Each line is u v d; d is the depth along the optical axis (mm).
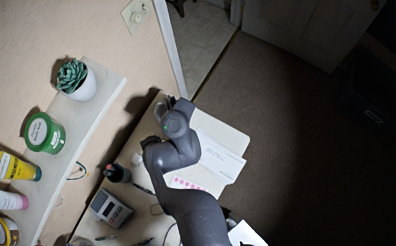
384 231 1348
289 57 1896
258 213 1554
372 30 1166
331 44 1506
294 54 1875
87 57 543
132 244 869
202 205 496
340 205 1495
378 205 1437
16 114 419
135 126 1067
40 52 412
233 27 2023
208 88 1861
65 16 425
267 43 1950
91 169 867
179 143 667
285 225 1506
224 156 947
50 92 499
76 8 440
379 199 1452
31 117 429
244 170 1655
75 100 480
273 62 1891
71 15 439
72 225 898
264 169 1645
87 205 964
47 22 388
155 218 898
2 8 267
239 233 981
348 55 1646
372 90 1664
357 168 1564
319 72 1836
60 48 463
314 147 1656
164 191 575
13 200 389
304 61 1876
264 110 1774
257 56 1917
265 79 1850
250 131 1736
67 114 500
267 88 1825
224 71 1895
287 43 1803
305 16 1424
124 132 992
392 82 1423
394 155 1543
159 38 861
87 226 900
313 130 1695
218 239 433
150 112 1033
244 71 1883
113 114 839
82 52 539
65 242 890
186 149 679
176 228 880
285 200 1562
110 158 982
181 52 1979
